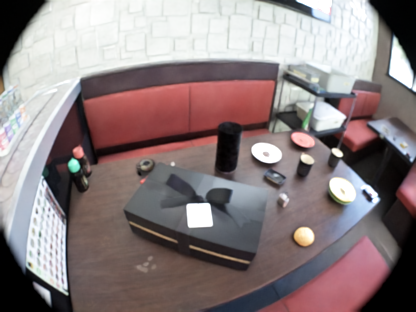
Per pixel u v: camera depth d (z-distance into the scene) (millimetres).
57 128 659
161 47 1257
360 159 2219
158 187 630
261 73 1489
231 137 787
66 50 968
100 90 1132
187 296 460
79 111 1090
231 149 819
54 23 808
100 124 1225
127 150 1485
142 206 564
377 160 2294
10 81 831
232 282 503
